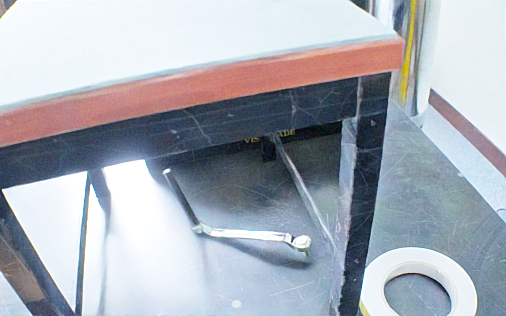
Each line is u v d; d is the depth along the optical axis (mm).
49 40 267
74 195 603
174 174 626
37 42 267
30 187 625
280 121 245
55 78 214
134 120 221
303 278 463
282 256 490
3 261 254
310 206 483
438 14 1019
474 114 1542
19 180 223
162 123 227
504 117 1372
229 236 508
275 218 540
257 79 221
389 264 445
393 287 442
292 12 266
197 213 557
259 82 223
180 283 468
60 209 580
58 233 542
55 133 209
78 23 290
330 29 238
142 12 293
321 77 230
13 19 327
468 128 1580
